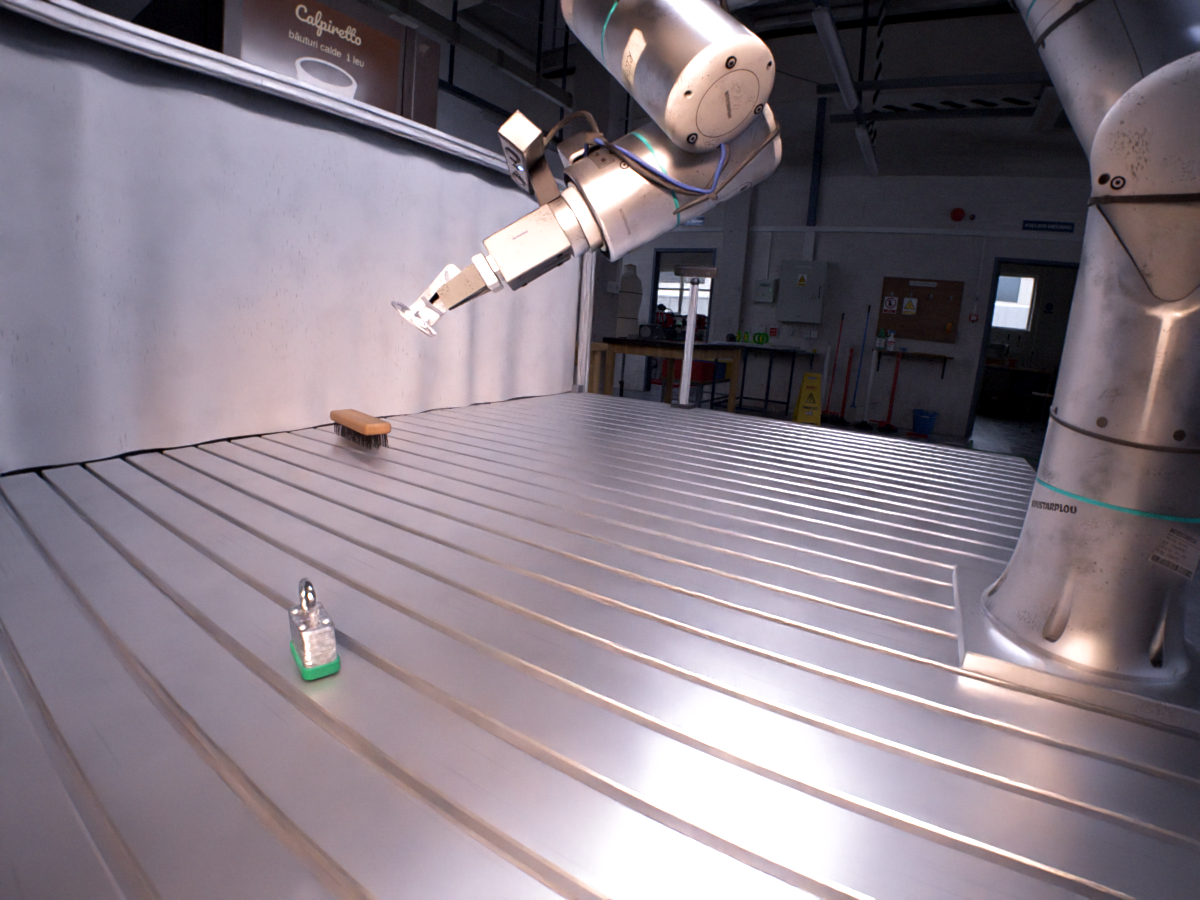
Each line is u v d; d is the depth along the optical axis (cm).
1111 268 33.3
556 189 49.3
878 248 623.9
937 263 593.6
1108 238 33.3
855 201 626.9
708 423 139.7
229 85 80.1
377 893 20.1
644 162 45.3
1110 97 36.5
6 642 33.6
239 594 42.2
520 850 23.2
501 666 36.5
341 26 111.1
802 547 60.8
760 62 38.0
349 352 112.1
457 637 40.4
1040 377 829.2
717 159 46.4
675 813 25.5
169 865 19.7
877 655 39.9
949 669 38.5
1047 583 38.2
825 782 27.6
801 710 33.5
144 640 34.6
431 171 119.4
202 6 94.2
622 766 28.4
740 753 29.7
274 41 100.0
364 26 115.8
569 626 42.2
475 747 29.0
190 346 84.5
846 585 51.7
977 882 21.4
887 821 25.7
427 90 135.2
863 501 80.0
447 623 41.2
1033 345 878.1
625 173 46.0
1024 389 845.0
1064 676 34.4
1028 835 23.7
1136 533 33.4
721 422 142.6
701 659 38.7
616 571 52.9
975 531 69.1
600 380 444.7
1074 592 36.4
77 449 72.6
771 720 32.5
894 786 27.2
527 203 150.4
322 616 34.2
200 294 84.4
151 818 21.7
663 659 38.5
